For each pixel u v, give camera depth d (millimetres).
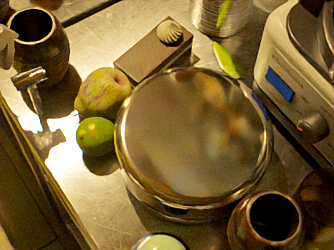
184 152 655
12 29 713
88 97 714
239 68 808
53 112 767
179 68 714
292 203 600
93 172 726
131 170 643
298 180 731
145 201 664
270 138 669
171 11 860
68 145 744
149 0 869
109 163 733
